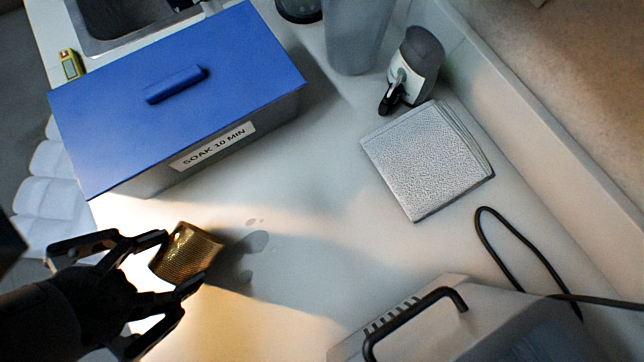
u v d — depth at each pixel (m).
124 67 0.360
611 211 0.317
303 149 0.424
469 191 0.401
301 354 0.343
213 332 0.350
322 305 0.359
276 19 0.498
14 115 1.449
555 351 0.204
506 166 0.416
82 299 0.237
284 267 0.373
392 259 0.376
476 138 0.429
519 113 0.361
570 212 0.366
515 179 0.410
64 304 0.208
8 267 0.130
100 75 0.357
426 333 0.231
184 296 0.293
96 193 0.310
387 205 0.398
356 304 0.360
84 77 0.356
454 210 0.396
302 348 0.345
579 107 0.311
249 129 0.384
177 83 0.338
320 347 0.345
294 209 0.397
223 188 0.406
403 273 0.371
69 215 1.136
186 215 0.394
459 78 0.424
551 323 0.191
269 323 0.353
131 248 0.301
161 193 0.404
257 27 0.379
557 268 0.373
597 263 0.367
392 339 0.259
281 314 0.356
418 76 0.377
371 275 0.370
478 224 0.384
